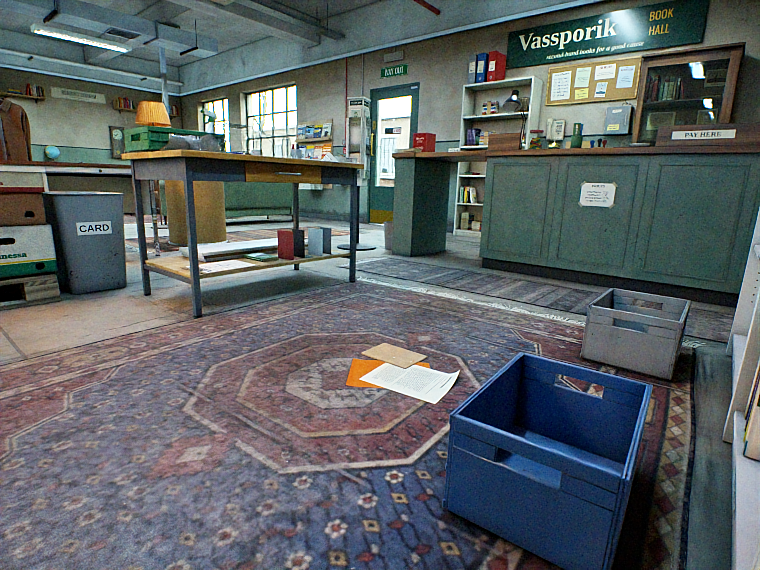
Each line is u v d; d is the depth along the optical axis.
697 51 3.719
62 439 1.026
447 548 0.752
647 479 0.945
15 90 7.757
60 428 1.071
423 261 3.667
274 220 7.163
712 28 3.903
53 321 1.874
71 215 2.218
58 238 2.244
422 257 3.871
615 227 2.765
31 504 0.815
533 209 3.090
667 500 0.880
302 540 0.759
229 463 0.963
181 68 10.044
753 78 3.780
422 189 3.838
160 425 1.102
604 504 0.641
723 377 1.499
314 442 1.053
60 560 0.696
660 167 2.548
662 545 0.765
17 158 4.162
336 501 0.858
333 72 7.004
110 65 9.027
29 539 0.734
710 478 0.957
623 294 1.827
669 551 0.752
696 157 2.431
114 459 0.960
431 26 5.743
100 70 8.813
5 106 4.008
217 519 0.800
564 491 0.677
